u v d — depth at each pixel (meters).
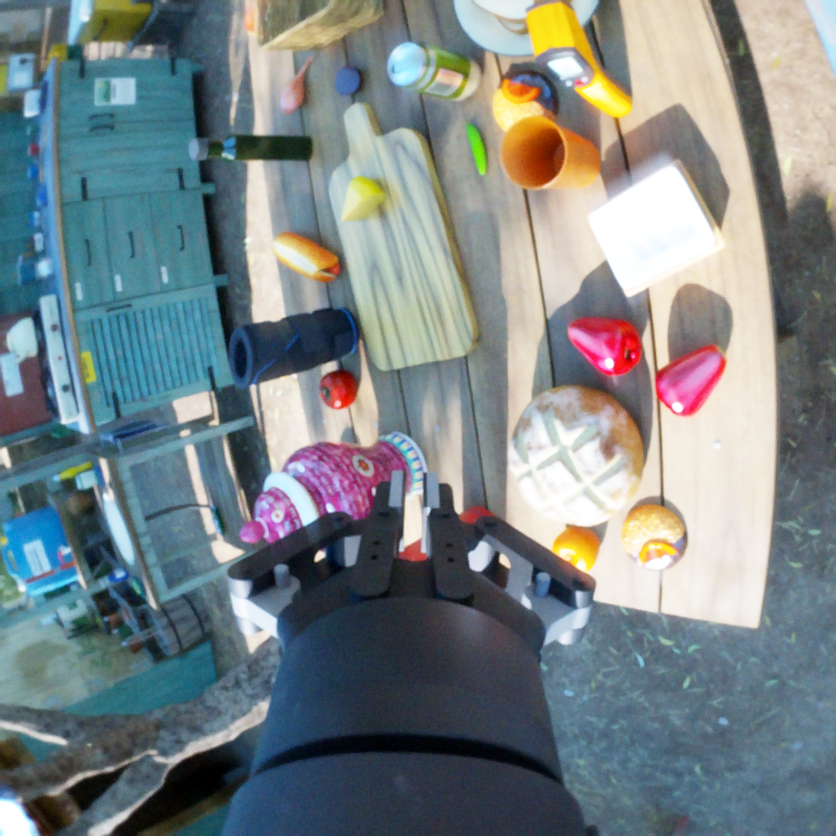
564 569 0.188
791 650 1.190
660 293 0.554
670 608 0.638
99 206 2.045
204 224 2.442
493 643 0.125
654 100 0.484
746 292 0.487
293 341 0.805
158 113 2.179
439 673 0.109
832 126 0.824
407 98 0.700
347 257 0.843
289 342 0.803
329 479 0.734
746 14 0.848
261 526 0.713
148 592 2.343
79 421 2.183
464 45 0.612
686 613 0.622
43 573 2.129
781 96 0.882
